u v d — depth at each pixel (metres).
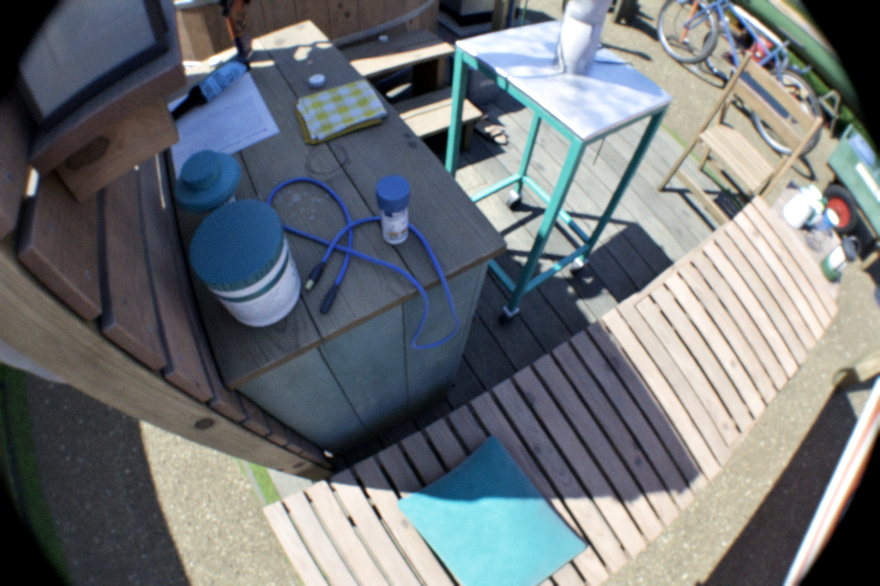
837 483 0.552
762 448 1.268
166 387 0.359
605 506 0.926
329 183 0.652
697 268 1.187
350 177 0.659
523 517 0.835
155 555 1.037
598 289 1.594
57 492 1.064
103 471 1.155
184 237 0.600
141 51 0.196
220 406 0.466
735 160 1.405
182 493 1.169
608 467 0.976
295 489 1.216
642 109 0.815
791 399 1.363
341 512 0.915
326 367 0.648
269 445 0.669
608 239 1.710
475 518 0.839
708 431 1.011
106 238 0.298
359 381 0.781
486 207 1.758
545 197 1.535
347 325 0.544
